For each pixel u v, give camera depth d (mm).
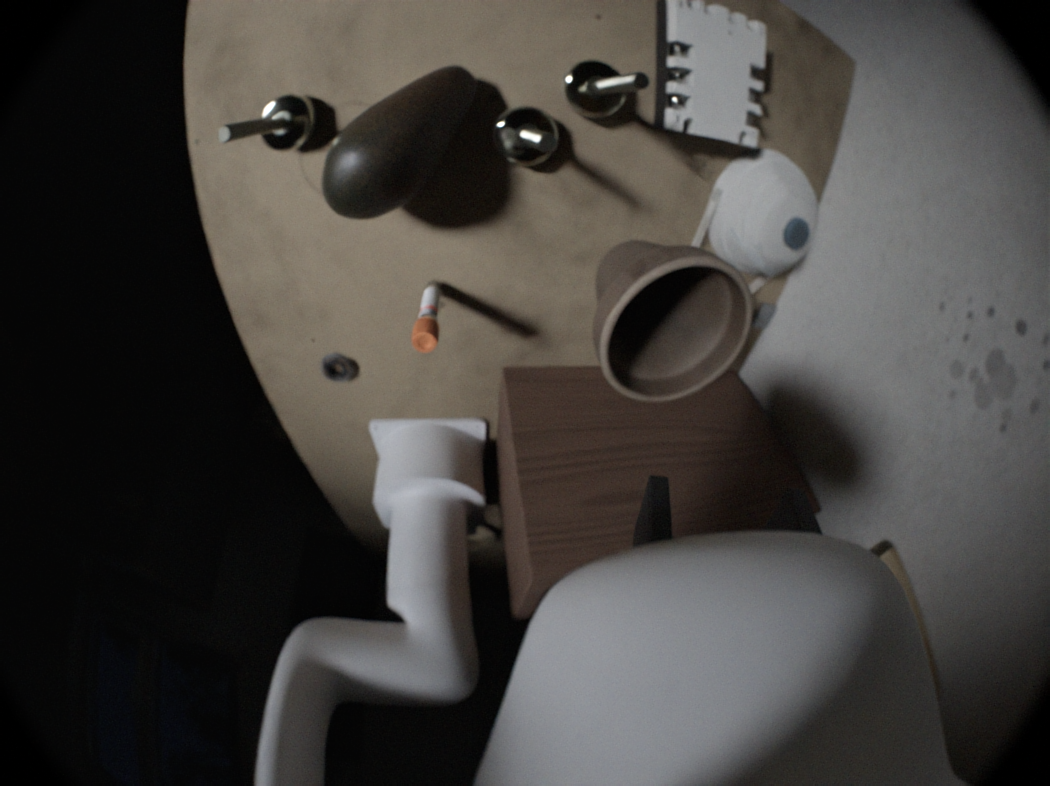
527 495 237
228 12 65
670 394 245
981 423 94
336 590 925
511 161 192
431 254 245
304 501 1195
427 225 228
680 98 154
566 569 201
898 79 77
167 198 585
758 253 230
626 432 288
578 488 245
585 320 308
